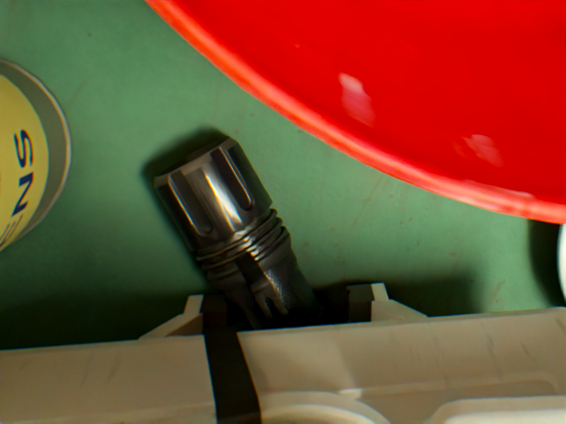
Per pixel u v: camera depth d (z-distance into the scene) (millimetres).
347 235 282
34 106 229
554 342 216
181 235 265
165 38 265
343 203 281
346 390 189
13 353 200
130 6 262
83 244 256
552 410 168
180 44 266
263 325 247
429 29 261
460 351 210
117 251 259
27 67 252
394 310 250
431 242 291
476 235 296
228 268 243
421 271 289
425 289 290
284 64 150
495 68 243
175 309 264
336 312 280
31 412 175
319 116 131
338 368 199
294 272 255
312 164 279
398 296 287
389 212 286
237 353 192
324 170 280
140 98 262
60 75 255
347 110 149
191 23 125
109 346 206
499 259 299
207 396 184
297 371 197
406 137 154
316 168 279
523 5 287
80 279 255
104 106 259
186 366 197
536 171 164
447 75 226
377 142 137
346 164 282
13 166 194
